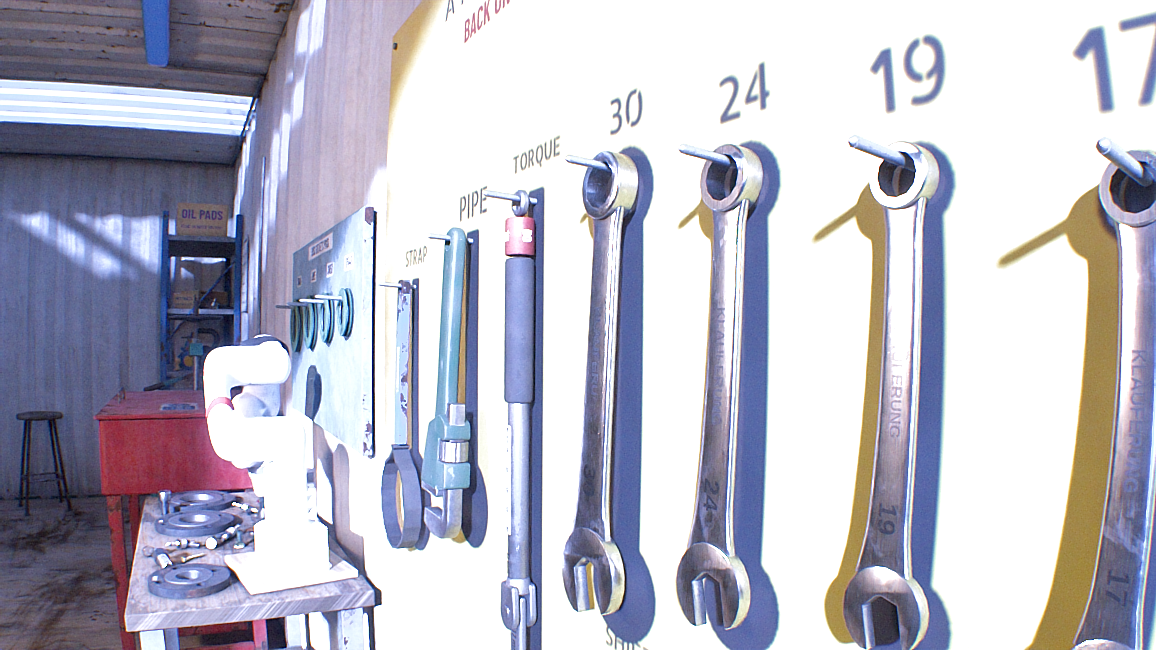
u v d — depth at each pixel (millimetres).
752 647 397
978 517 278
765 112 392
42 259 4221
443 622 862
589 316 516
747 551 405
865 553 305
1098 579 213
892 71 315
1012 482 265
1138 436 205
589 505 501
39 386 4219
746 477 407
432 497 889
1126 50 217
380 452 1230
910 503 289
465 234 759
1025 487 259
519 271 622
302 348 1781
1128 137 220
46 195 4221
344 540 1482
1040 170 253
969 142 282
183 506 1650
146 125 3822
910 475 289
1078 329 241
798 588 368
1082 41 232
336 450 1515
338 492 1506
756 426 401
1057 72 243
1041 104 251
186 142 4278
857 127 336
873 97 326
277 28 2637
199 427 1952
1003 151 268
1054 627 242
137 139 4122
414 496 893
